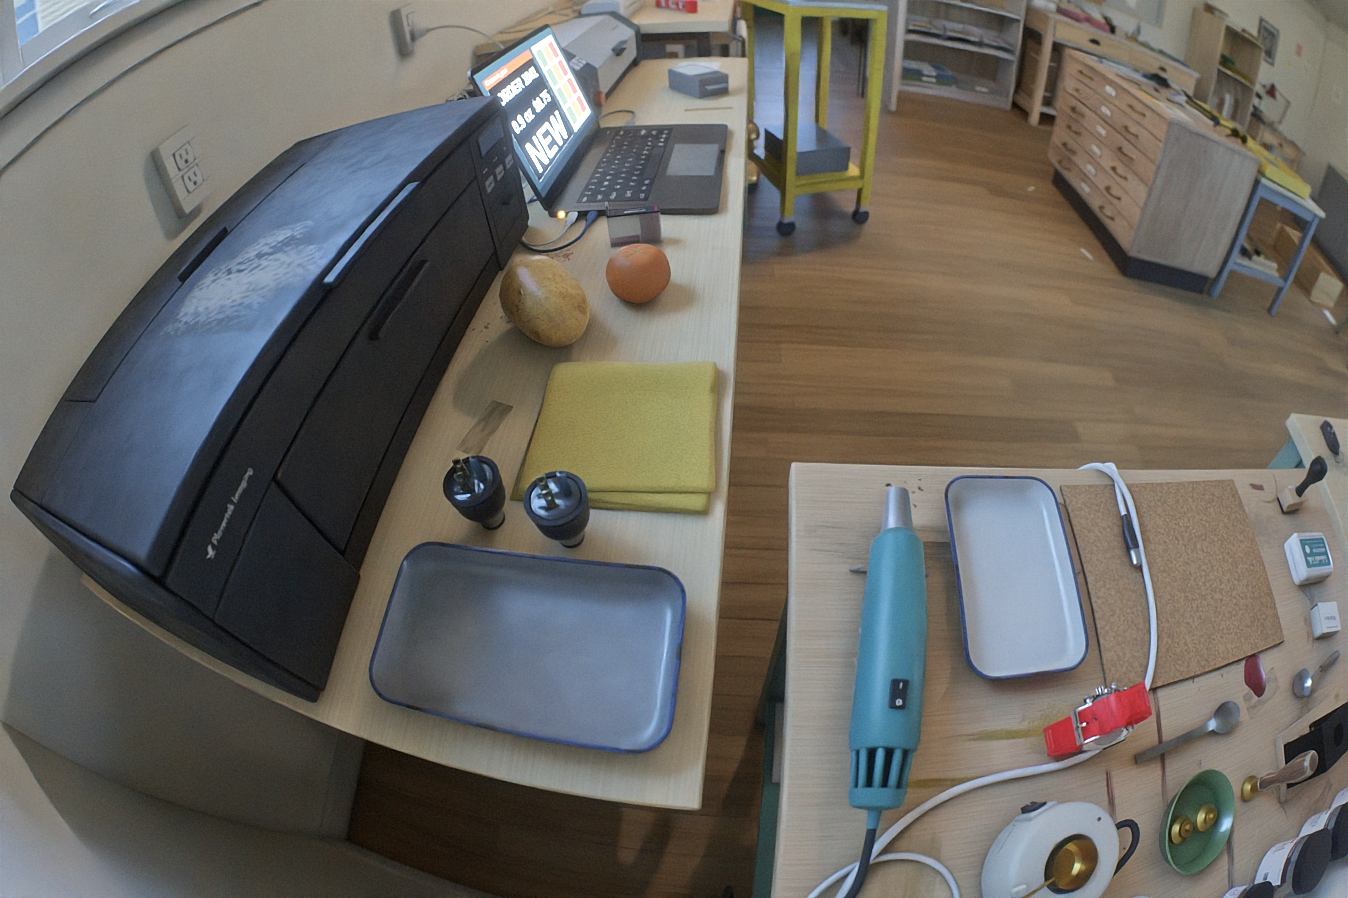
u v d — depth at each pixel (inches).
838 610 15.26
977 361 63.12
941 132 113.27
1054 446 54.27
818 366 63.43
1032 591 14.84
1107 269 77.04
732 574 47.78
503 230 24.09
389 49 36.27
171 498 7.90
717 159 30.60
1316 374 59.43
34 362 11.54
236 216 17.05
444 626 14.00
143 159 16.38
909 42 132.89
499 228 23.64
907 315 68.88
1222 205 58.92
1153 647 12.53
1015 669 13.31
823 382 61.79
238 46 20.45
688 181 28.78
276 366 11.28
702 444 17.46
